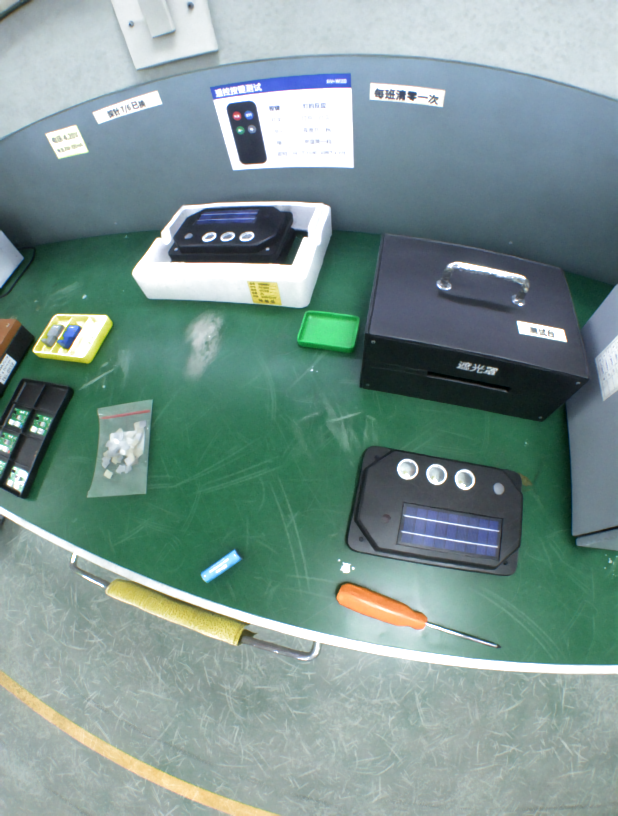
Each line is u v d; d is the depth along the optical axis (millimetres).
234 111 396
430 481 342
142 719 859
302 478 391
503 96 289
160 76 214
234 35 178
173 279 488
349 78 326
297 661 919
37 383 496
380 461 358
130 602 416
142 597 423
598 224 389
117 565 367
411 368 365
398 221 524
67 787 734
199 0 148
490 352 308
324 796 719
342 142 417
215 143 451
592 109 253
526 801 613
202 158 480
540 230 445
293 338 475
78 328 520
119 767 780
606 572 298
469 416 399
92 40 176
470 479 353
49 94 222
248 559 359
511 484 330
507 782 658
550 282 342
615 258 424
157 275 486
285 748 800
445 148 383
